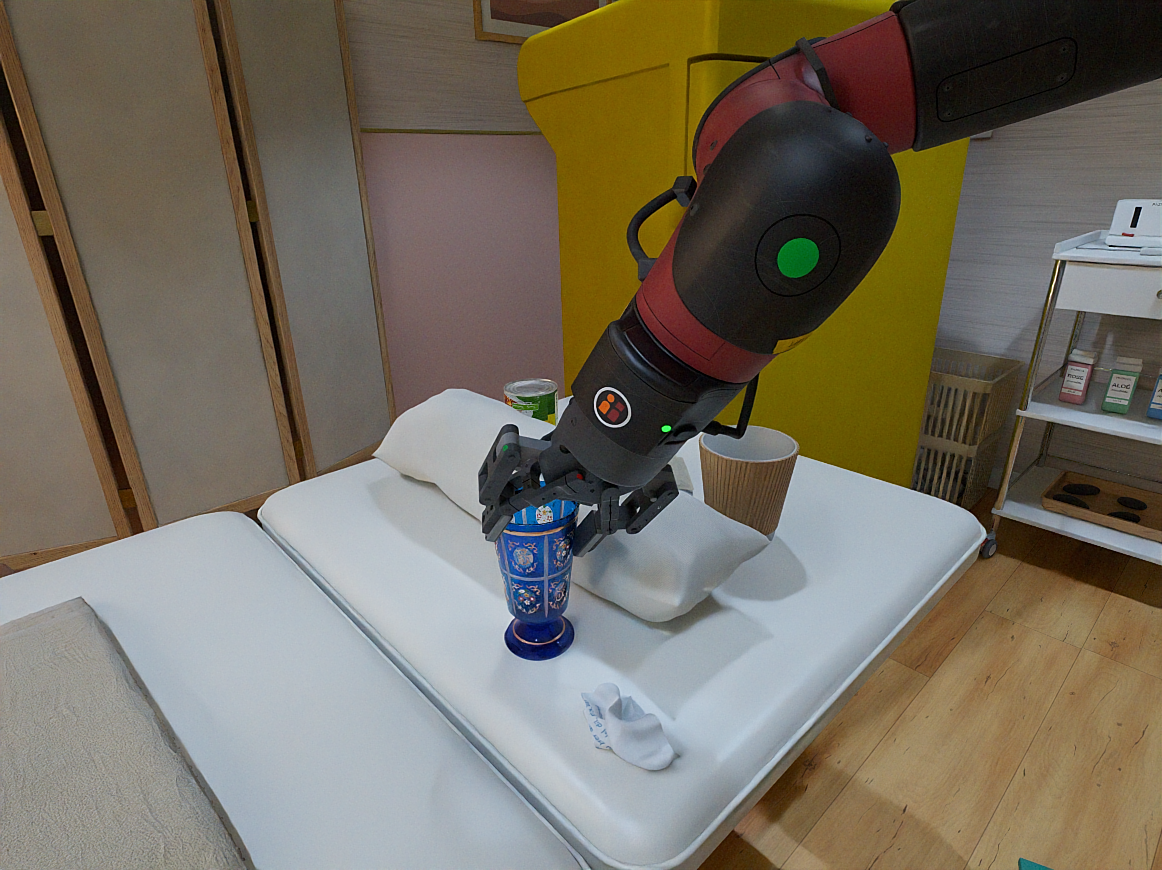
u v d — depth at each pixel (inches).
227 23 59.32
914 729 49.18
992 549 69.30
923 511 30.59
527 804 17.99
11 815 16.10
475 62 84.44
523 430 27.56
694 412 14.24
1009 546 71.95
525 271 98.68
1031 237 74.81
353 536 29.75
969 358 81.16
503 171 91.49
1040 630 59.10
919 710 50.86
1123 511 67.29
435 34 79.95
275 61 64.53
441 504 32.25
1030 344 77.68
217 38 65.20
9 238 53.85
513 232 95.34
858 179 11.09
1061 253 58.77
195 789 16.65
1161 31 13.19
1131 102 65.77
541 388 36.35
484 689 20.98
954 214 61.32
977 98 14.60
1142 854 40.00
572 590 25.44
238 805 17.09
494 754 19.61
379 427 85.85
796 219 11.32
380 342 83.37
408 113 80.26
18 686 20.21
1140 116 65.57
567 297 66.48
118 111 55.72
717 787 17.77
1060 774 45.30
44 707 19.38
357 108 76.04
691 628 23.21
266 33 63.23
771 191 11.37
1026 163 73.32
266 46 63.43
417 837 16.19
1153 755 46.55
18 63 50.64
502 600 24.99
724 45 42.67
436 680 22.15
